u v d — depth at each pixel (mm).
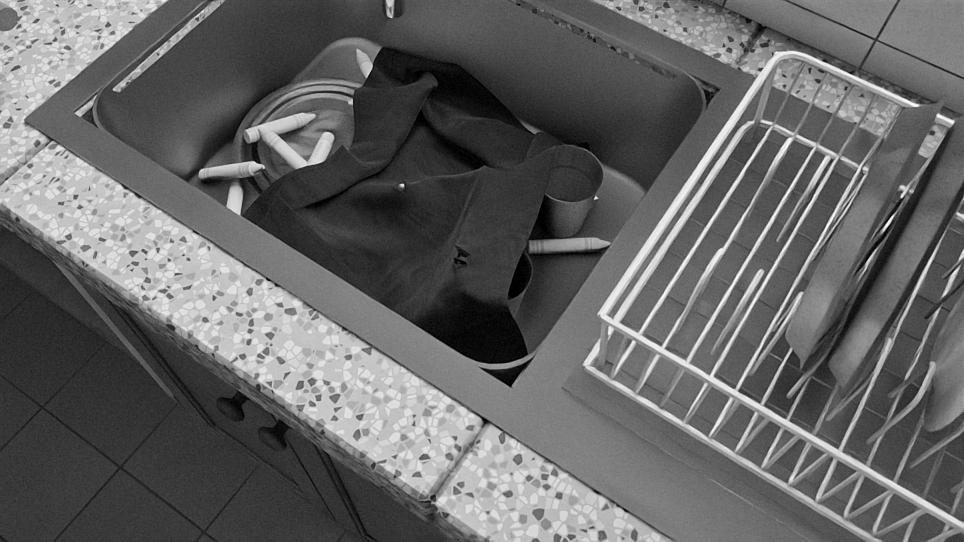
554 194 970
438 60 1047
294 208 925
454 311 840
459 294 828
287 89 1036
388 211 940
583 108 959
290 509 1478
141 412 1561
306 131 1017
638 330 700
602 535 621
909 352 692
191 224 745
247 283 720
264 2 955
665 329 698
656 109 895
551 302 918
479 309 827
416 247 927
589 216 973
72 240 739
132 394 1578
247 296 714
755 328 702
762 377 680
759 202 760
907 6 768
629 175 995
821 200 762
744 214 726
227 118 994
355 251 930
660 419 662
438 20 994
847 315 642
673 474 641
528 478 641
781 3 842
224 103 977
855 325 526
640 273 723
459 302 832
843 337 540
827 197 764
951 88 804
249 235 740
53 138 790
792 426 541
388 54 1070
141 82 857
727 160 786
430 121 988
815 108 817
